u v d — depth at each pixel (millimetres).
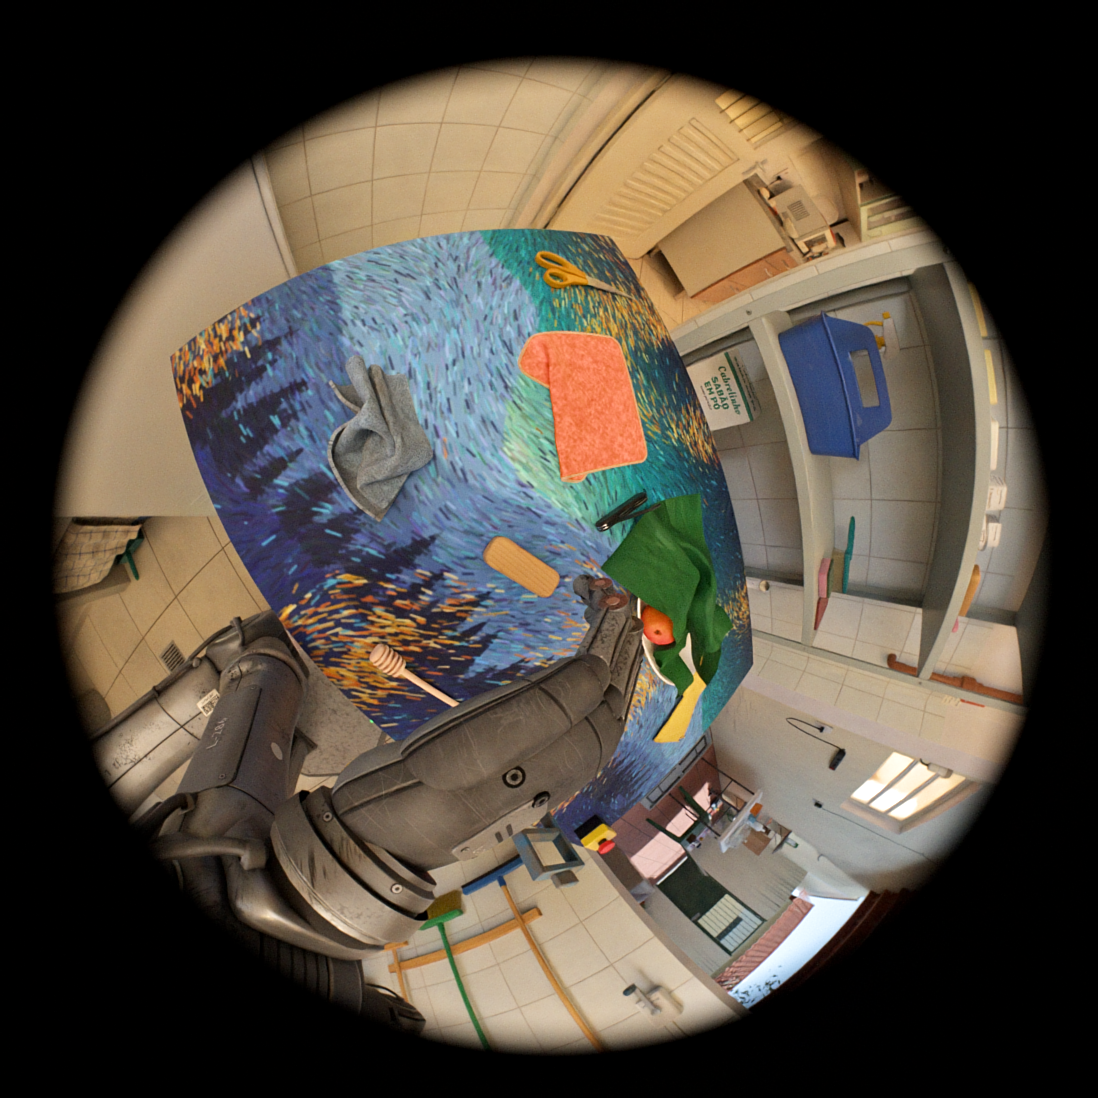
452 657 313
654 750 539
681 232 954
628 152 356
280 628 227
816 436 385
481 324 277
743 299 469
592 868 658
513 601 342
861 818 749
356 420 194
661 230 899
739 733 1757
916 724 387
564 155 384
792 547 799
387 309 223
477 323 275
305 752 516
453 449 288
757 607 1081
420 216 522
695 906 2293
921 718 384
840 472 533
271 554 207
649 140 287
